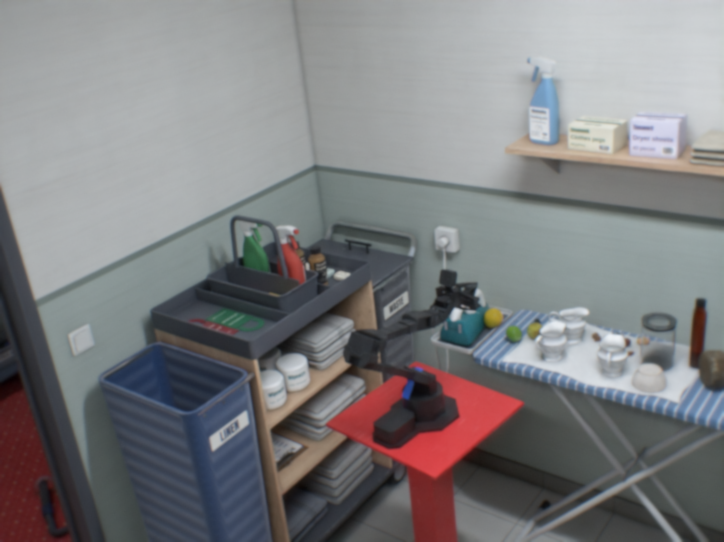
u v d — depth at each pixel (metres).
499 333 2.923
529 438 3.453
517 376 3.363
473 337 2.901
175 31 2.876
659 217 2.743
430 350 3.596
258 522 2.852
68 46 2.566
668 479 3.121
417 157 3.237
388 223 3.458
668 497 2.839
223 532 2.720
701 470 3.021
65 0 2.533
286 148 3.418
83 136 2.659
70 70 2.584
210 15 2.986
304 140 3.497
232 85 3.125
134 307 2.934
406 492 3.569
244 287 2.900
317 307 2.870
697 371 2.583
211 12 2.988
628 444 2.857
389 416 2.475
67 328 2.731
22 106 2.480
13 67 2.438
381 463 3.466
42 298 2.639
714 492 3.025
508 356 2.776
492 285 3.261
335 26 3.229
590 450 3.287
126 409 2.706
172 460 2.662
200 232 3.120
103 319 2.837
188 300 3.044
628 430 3.143
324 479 3.253
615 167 2.767
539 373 2.673
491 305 3.302
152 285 2.981
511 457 3.555
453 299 2.529
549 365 2.703
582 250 2.962
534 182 2.971
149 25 2.787
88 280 2.764
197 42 2.960
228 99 3.121
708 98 2.507
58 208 2.631
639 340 2.756
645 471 2.682
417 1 2.971
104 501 2.974
